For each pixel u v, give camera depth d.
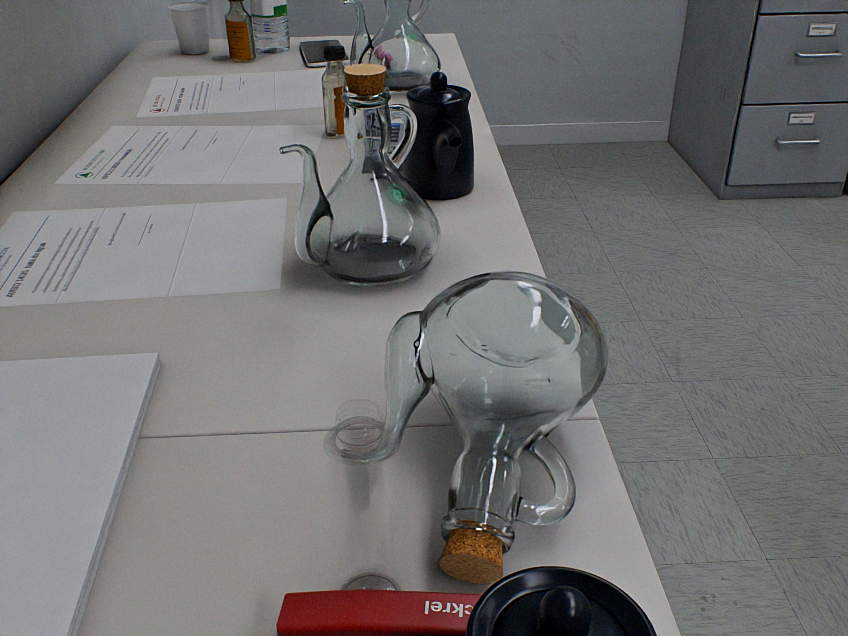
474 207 0.917
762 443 1.952
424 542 0.500
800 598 1.571
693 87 3.364
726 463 1.894
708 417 2.037
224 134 1.130
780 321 2.410
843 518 1.745
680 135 3.530
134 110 1.227
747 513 1.760
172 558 0.492
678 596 1.578
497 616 0.321
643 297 2.536
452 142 0.862
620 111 3.634
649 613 0.455
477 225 0.878
